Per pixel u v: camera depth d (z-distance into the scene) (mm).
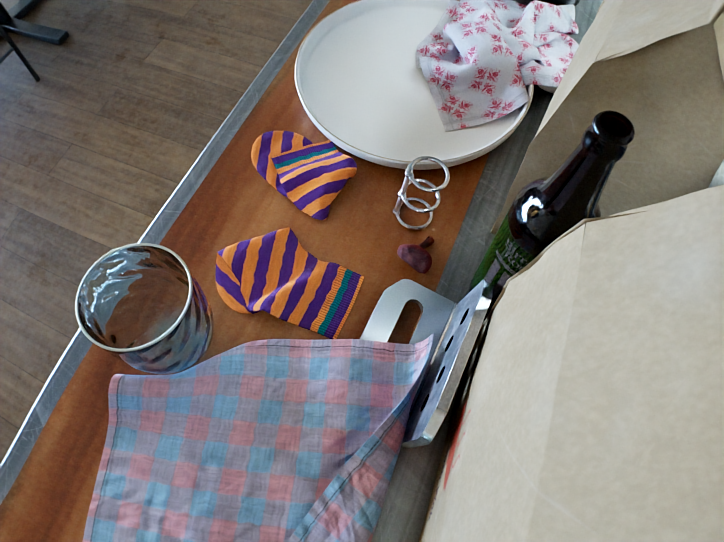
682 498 147
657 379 177
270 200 496
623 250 219
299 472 384
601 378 195
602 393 191
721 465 143
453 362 343
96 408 403
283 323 438
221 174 509
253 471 383
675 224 204
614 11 331
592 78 302
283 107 550
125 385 375
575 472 183
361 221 486
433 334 391
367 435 388
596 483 175
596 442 183
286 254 461
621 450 174
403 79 562
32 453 384
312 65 565
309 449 391
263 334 434
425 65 544
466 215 492
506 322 292
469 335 350
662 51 265
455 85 546
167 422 398
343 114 538
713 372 161
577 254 240
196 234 477
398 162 488
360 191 502
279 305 423
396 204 475
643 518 154
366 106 543
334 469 385
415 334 424
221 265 461
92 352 424
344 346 413
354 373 400
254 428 397
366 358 408
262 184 504
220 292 449
